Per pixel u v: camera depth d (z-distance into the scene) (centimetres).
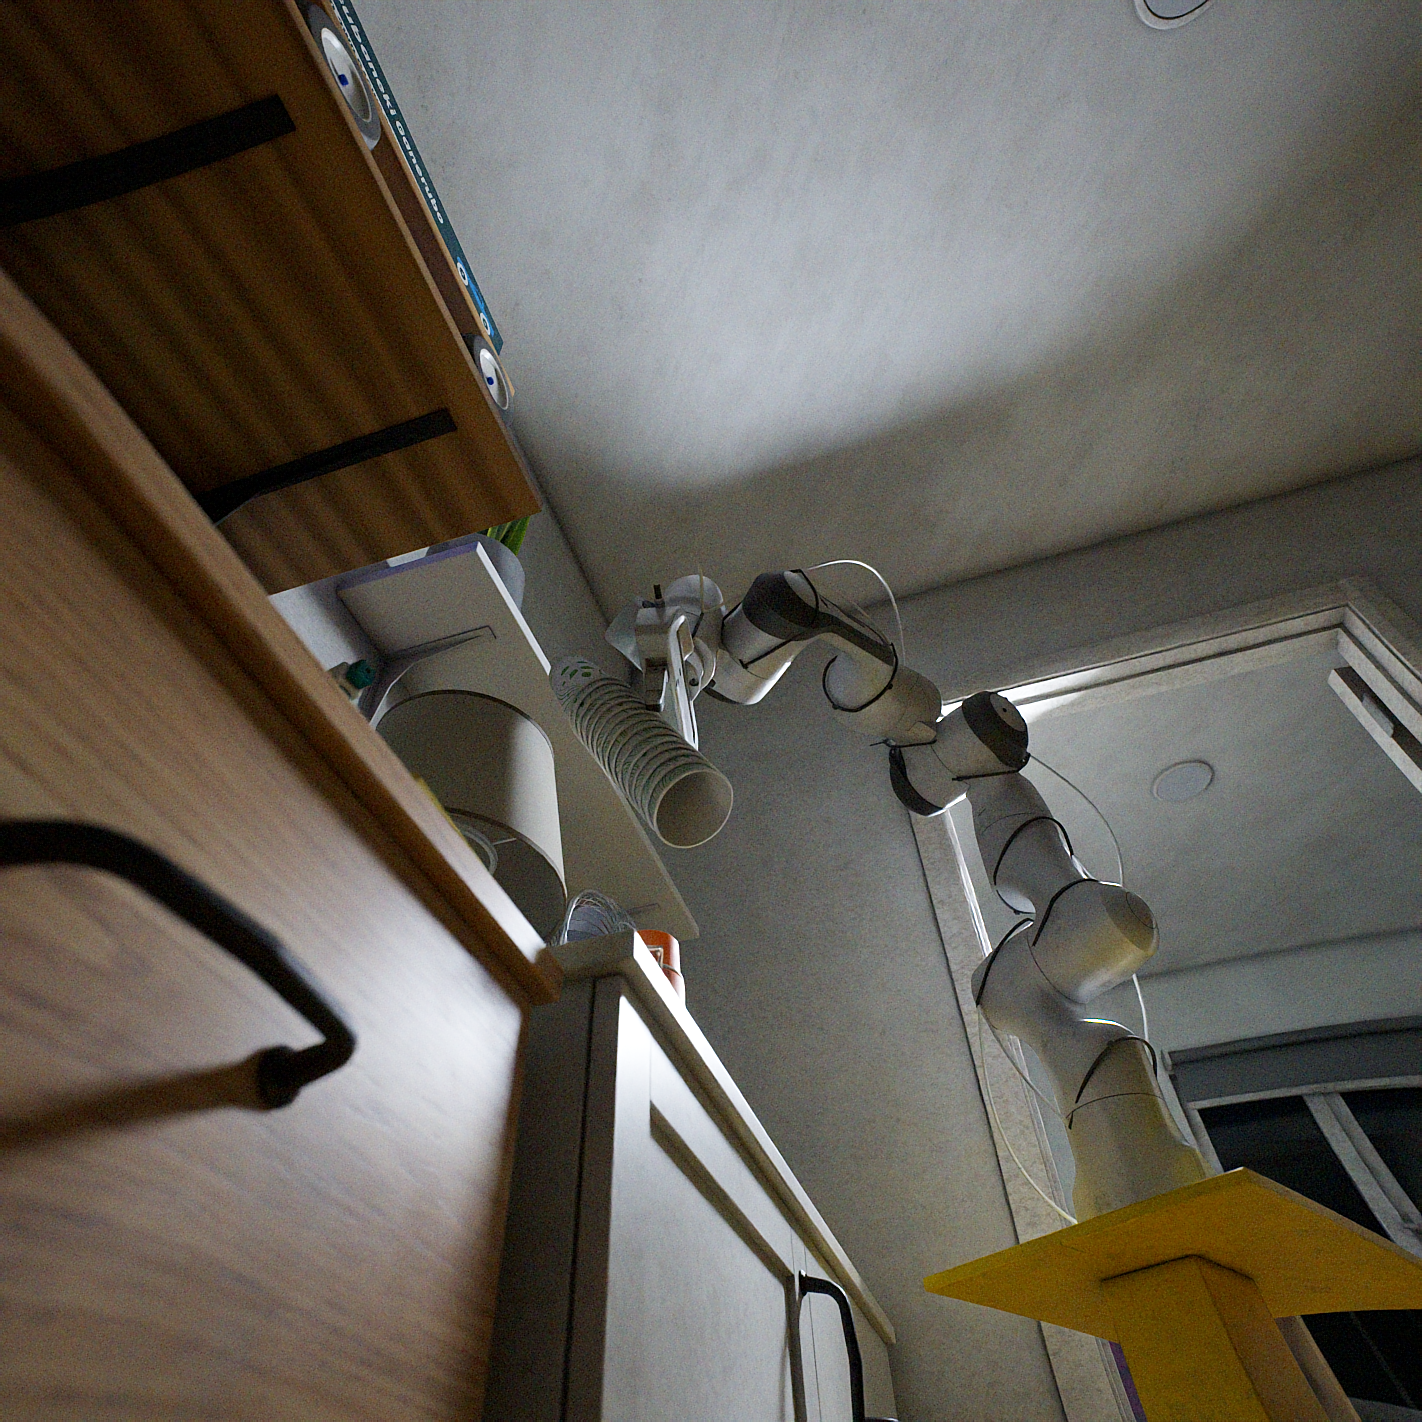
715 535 220.1
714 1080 66.6
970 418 202.0
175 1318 24.9
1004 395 198.7
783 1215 81.8
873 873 177.2
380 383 85.1
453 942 43.3
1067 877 112.0
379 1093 35.2
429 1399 33.8
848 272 180.5
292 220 75.5
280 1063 29.6
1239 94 163.4
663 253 177.1
